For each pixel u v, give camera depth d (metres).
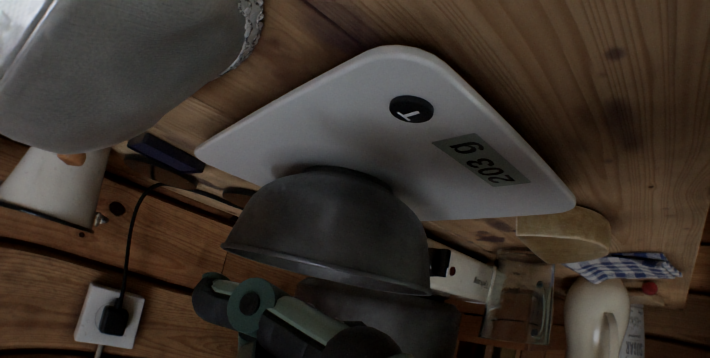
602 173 0.202
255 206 0.210
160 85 0.131
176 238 0.581
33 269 0.423
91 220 0.366
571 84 0.138
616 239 0.321
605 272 0.446
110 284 0.493
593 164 0.195
